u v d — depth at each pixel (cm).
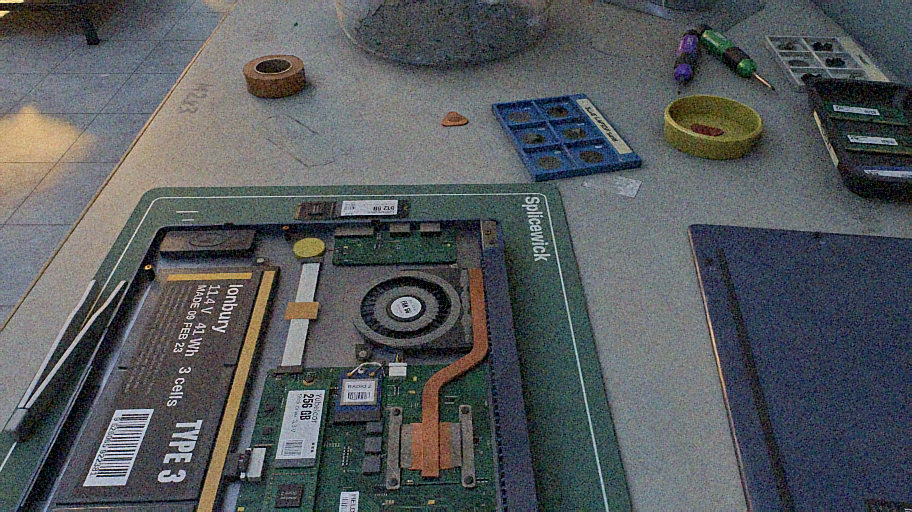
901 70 68.4
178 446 32.4
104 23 284.0
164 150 56.9
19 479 32.9
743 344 39.1
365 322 39.5
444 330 38.3
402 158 55.8
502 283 41.0
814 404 36.0
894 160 54.4
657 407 36.3
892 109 60.5
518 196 51.1
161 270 42.5
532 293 42.9
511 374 35.5
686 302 42.5
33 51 262.2
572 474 33.0
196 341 37.7
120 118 220.7
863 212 49.7
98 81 241.7
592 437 34.6
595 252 46.4
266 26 77.9
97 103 228.8
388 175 53.8
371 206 49.8
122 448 32.4
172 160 55.7
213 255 44.1
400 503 30.6
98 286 43.0
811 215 49.5
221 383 35.4
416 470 31.7
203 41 268.9
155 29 278.7
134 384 35.3
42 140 210.1
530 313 41.5
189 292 40.7
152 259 44.1
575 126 59.2
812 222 48.8
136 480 31.0
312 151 56.7
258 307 39.8
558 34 75.6
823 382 37.1
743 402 36.1
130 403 34.4
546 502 31.9
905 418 35.3
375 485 31.3
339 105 63.0
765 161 55.2
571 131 58.6
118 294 41.9
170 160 55.7
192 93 65.0
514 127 58.7
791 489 32.2
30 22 285.3
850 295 42.4
